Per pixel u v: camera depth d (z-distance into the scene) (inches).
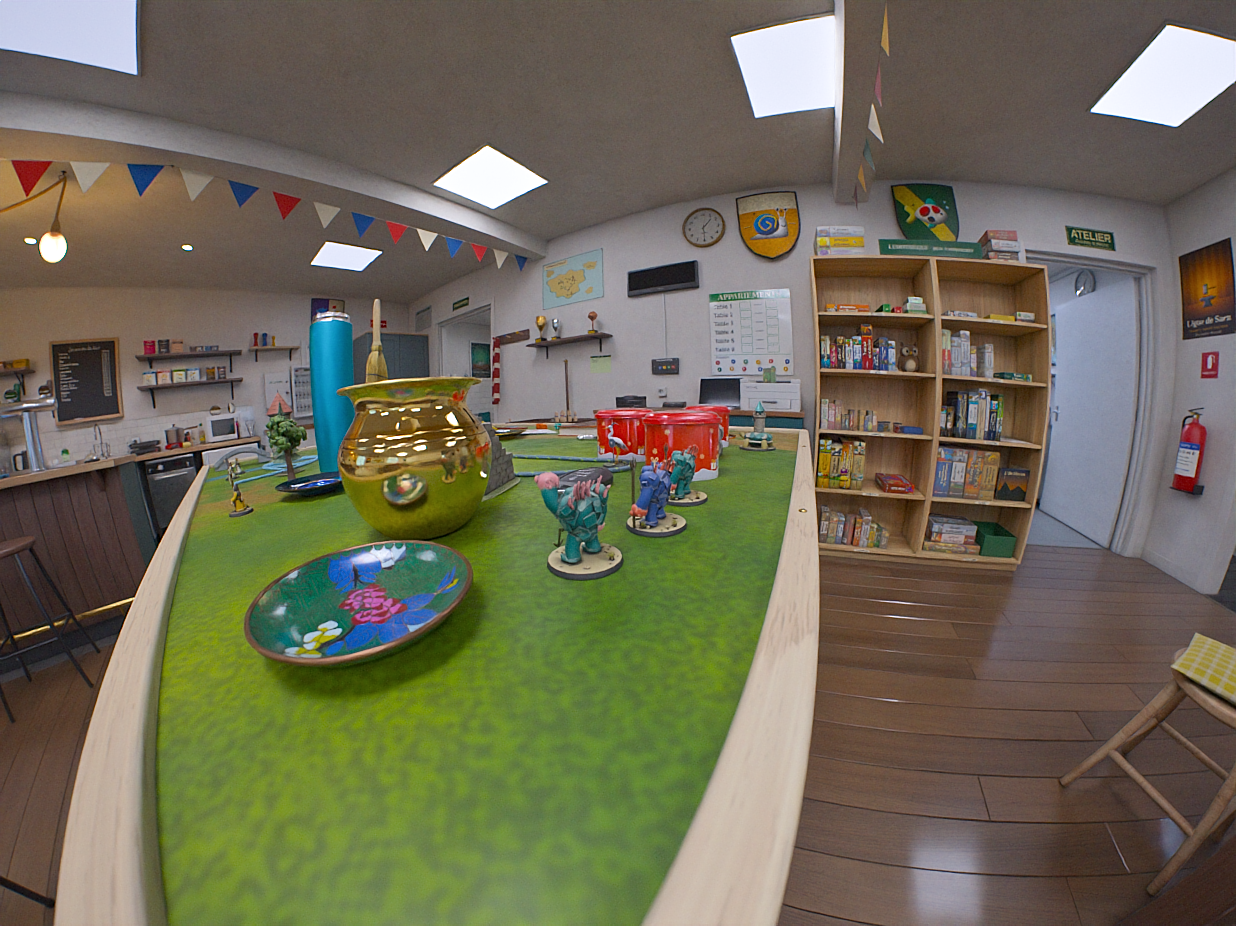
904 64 27.39
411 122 45.60
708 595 5.60
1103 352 48.38
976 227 52.86
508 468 13.78
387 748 2.44
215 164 29.12
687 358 101.94
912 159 50.62
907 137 44.34
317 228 72.97
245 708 2.29
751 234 82.95
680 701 3.37
